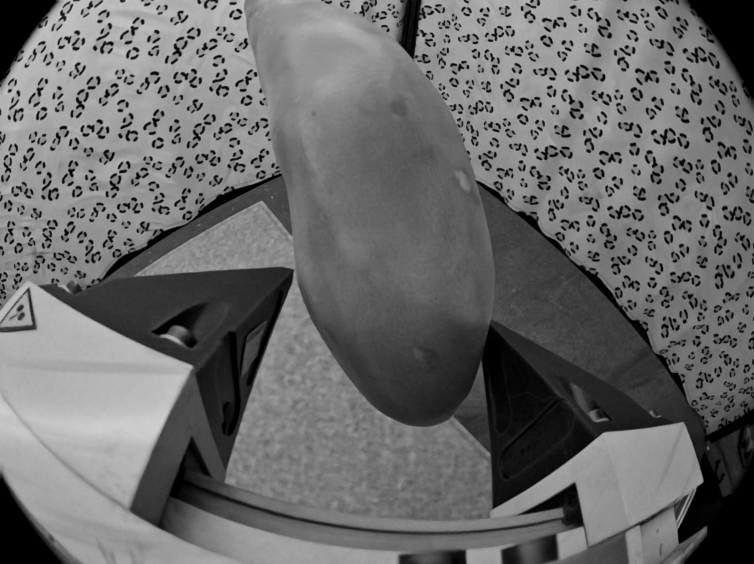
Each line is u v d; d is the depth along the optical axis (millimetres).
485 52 440
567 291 486
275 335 411
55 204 284
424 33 499
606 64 284
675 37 142
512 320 449
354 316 70
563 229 526
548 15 294
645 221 370
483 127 539
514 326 444
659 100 240
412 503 300
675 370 385
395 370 74
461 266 70
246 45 367
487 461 330
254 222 523
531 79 404
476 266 72
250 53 383
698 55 123
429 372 73
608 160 375
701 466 486
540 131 452
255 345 65
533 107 440
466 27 427
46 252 313
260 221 524
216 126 453
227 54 362
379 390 83
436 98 73
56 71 159
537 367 68
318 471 317
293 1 80
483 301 75
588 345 428
